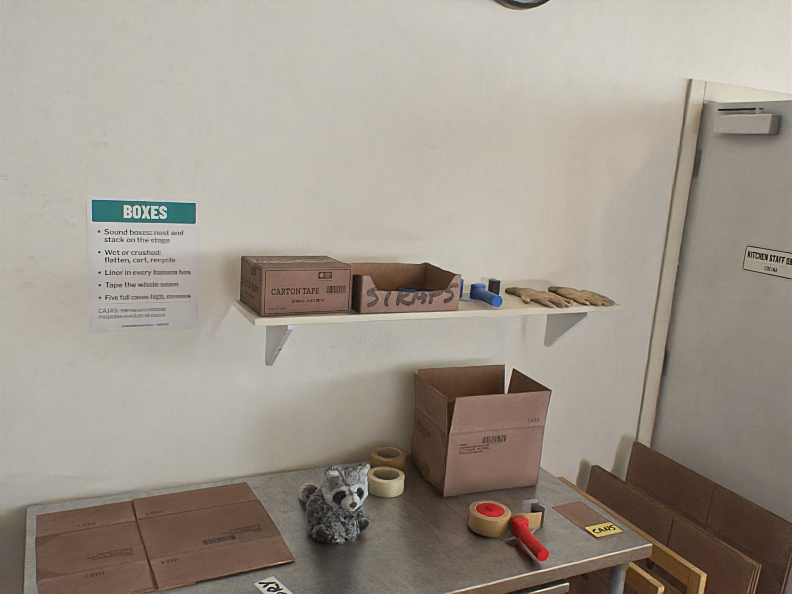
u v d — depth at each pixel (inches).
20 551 74.33
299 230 80.07
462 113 85.85
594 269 100.28
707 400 102.64
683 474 98.55
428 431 83.79
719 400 100.79
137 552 65.19
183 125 72.28
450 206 87.91
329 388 86.04
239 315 79.16
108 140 69.55
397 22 79.81
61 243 69.71
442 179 86.61
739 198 97.02
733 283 98.23
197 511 73.13
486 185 89.53
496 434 81.45
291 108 76.70
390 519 75.03
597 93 93.94
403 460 86.01
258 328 80.46
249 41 73.31
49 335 71.04
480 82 86.01
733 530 91.14
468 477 81.31
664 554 84.83
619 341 105.42
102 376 74.14
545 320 98.40
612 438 109.21
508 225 92.29
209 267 76.55
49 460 73.63
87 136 68.67
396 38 80.17
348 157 80.74
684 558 89.32
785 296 91.30
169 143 72.07
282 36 74.65
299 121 77.39
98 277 71.82
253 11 72.85
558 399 102.62
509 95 88.16
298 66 76.06
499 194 90.66
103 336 73.32
